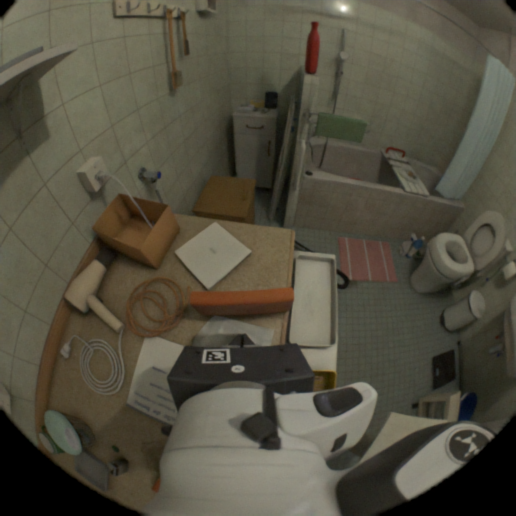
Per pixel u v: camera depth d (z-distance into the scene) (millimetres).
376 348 1010
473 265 851
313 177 1356
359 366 939
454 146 1340
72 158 365
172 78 687
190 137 1073
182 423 57
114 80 426
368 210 1484
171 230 532
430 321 1067
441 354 827
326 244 1637
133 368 298
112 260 469
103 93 405
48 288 292
